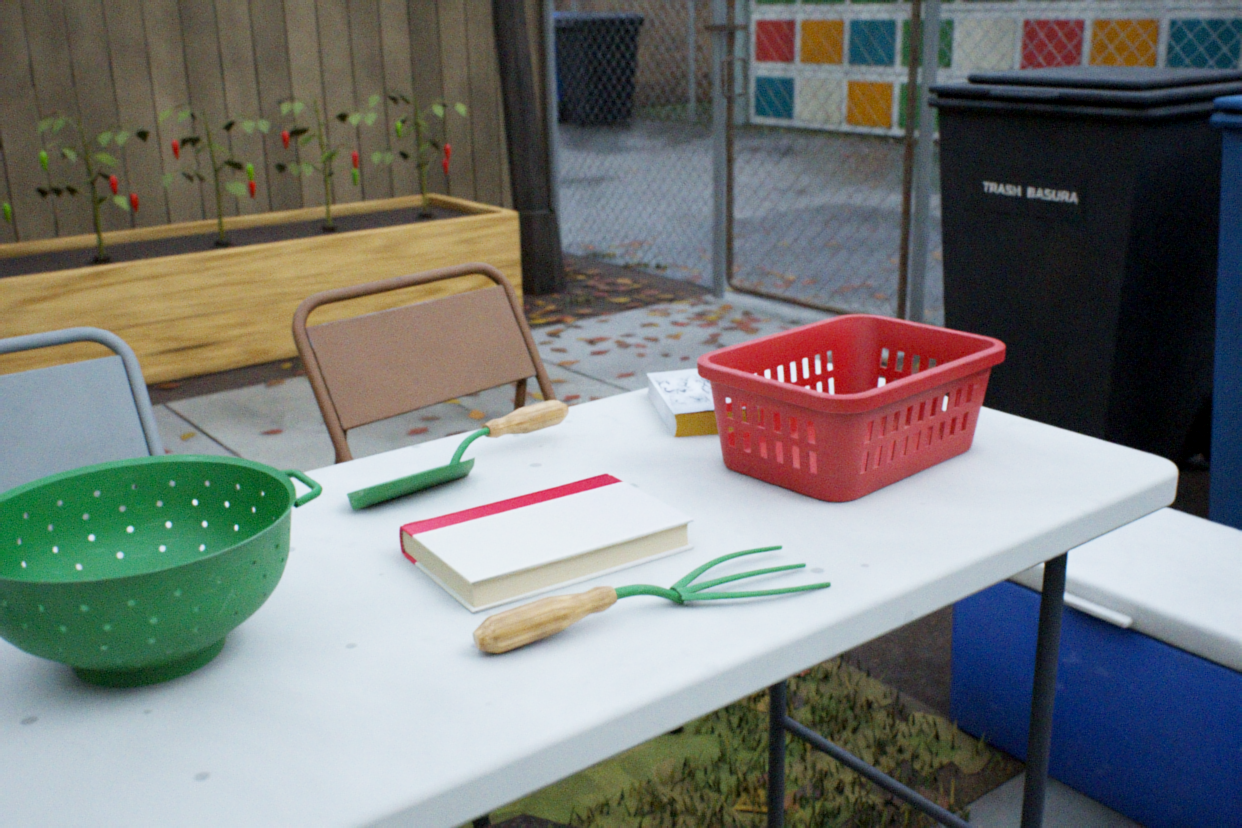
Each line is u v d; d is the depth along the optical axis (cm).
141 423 183.7
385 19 555.3
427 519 117.1
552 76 606.9
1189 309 315.2
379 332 206.1
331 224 498.0
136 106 500.3
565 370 439.3
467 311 218.4
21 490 101.9
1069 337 307.7
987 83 314.1
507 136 553.5
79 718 90.8
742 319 503.9
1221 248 271.3
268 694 93.5
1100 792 198.7
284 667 97.3
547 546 110.6
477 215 526.7
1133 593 187.2
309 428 384.5
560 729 88.4
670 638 100.4
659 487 131.6
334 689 94.0
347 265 467.8
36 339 178.3
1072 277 302.6
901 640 251.6
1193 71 308.2
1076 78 294.6
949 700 229.9
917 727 221.0
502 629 97.4
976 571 114.5
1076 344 306.6
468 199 601.8
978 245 322.2
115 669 92.4
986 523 120.9
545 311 522.4
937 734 215.8
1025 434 145.0
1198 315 318.9
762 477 132.2
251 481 106.4
